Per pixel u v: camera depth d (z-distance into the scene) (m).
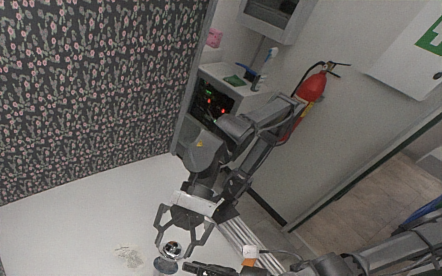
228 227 0.825
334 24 1.065
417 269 1.798
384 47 0.960
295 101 0.445
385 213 2.198
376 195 2.329
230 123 0.354
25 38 0.456
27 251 0.752
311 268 0.285
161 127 0.894
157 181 0.951
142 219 0.848
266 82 1.501
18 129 0.625
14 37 0.445
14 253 0.745
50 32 0.468
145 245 0.796
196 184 0.403
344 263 0.307
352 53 1.064
